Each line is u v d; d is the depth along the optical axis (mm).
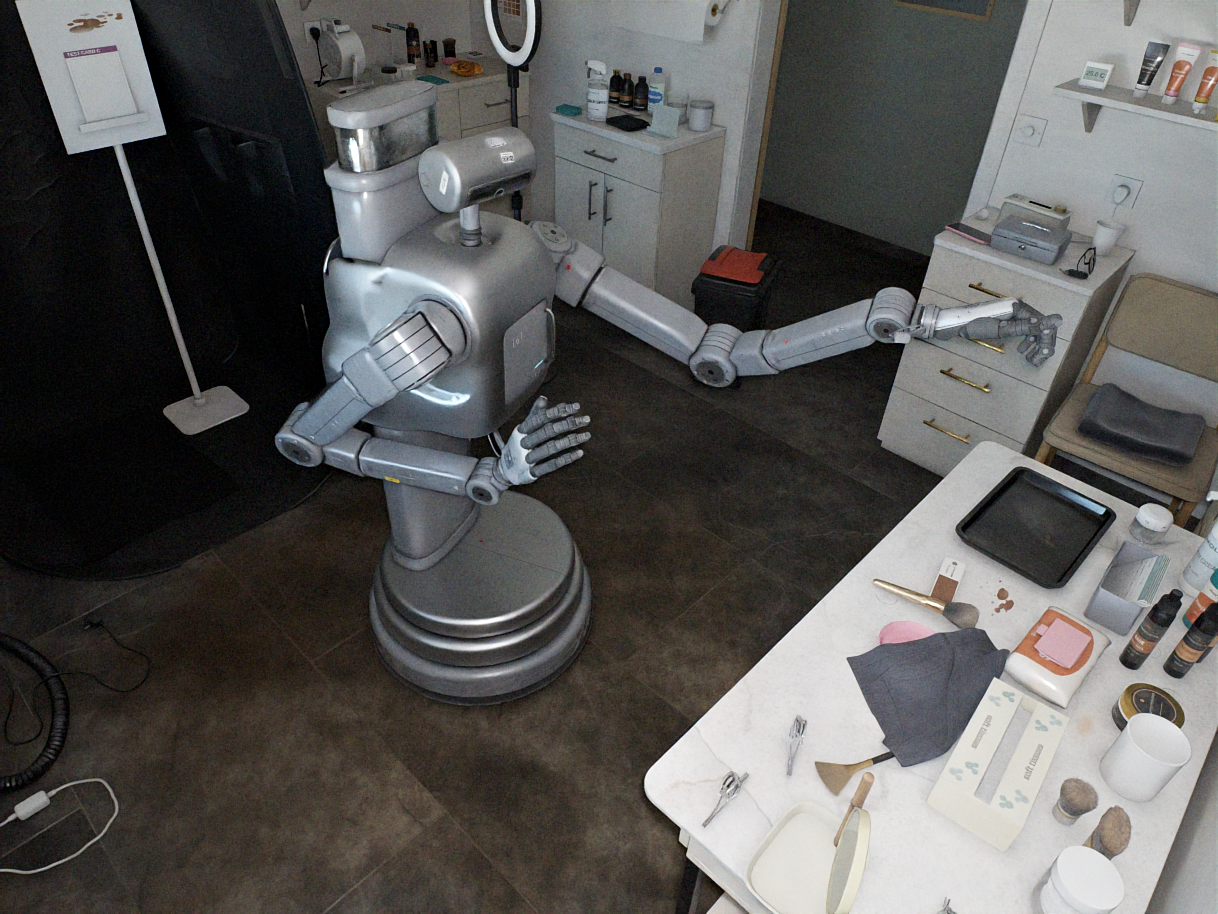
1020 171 2617
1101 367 2703
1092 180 2481
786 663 1310
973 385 2569
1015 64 2478
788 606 2402
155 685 2092
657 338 1831
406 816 1845
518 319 1610
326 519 2619
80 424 2967
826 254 4453
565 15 3665
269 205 2571
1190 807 1203
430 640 1985
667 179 3191
